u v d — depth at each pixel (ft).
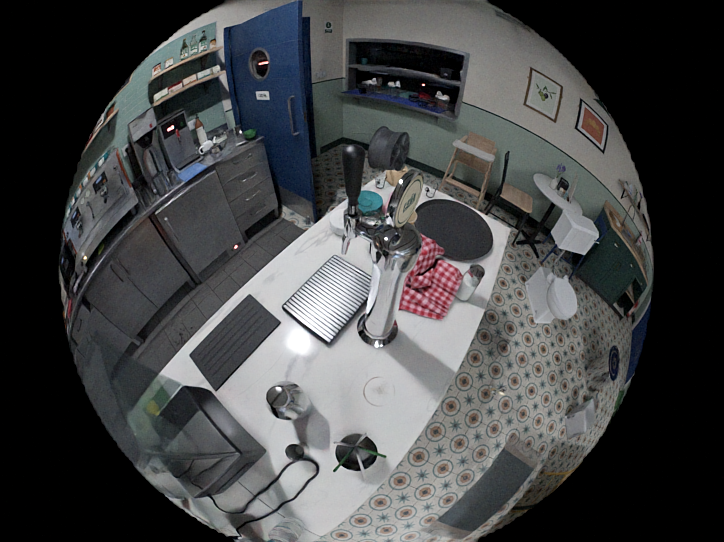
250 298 2.370
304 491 1.285
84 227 2.369
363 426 1.686
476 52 4.640
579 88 2.554
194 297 5.712
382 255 1.217
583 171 4.864
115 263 3.219
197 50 3.083
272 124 5.410
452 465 3.421
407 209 1.078
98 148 2.172
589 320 5.236
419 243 1.207
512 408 4.054
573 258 6.796
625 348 4.050
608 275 4.953
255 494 1.190
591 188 4.938
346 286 2.437
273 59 3.722
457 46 4.855
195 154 4.646
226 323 2.180
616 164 3.225
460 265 2.717
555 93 3.761
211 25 2.508
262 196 6.459
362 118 9.570
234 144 5.087
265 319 2.231
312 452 1.527
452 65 12.338
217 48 3.251
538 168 6.265
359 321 2.243
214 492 0.930
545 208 6.998
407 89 14.423
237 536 0.566
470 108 6.504
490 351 4.988
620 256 4.152
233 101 5.462
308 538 0.898
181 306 5.509
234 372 1.905
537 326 5.309
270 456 1.465
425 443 3.803
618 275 4.510
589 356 4.455
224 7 1.894
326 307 2.351
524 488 2.447
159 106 3.502
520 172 6.897
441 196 3.551
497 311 5.648
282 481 1.326
